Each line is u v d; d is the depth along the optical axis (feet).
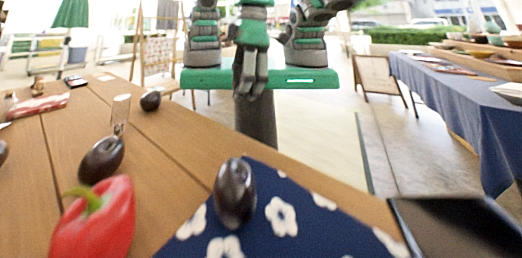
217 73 1.803
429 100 3.049
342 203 0.753
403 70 4.407
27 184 0.862
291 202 0.759
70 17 7.232
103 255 0.508
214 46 2.081
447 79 2.748
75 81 2.392
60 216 0.714
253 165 0.961
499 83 2.541
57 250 0.488
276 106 5.659
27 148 1.122
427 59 4.218
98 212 0.570
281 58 2.422
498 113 1.789
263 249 0.600
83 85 2.315
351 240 0.622
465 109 2.099
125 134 1.259
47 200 0.781
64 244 0.497
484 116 1.822
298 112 5.248
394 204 0.572
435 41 12.361
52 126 1.372
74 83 2.306
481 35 3.767
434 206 0.530
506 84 2.407
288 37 0.990
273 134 1.877
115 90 2.147
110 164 0.867
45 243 0.624
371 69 6.250
